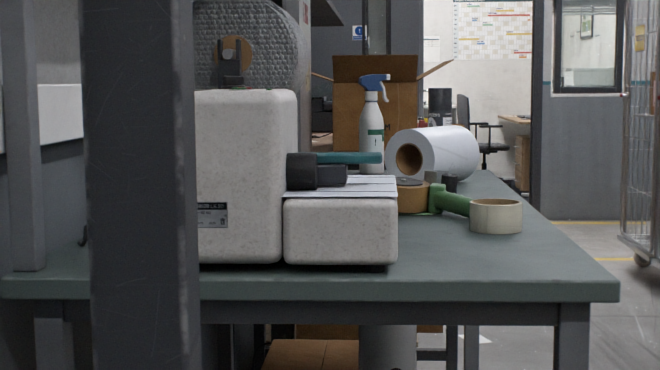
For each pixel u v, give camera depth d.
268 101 1.142
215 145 1.151
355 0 5.658
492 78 10.228
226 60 1.983
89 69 0.603
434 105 2.310
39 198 1.207
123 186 0.612
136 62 0.601
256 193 1.155
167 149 0.607
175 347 0.624
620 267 5.466
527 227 1.526
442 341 3.958
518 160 8.967
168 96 0.602
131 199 0.613
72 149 1.530
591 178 7.247
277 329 2.879
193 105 0.642
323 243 1.158
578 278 1.134
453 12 10.159
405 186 1.658
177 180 0.610
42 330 1.205
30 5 1.176
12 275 1.180
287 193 1.194
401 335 1.808
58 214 1.463
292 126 1.298
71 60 1.526
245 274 1.175
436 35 10.206
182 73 0.607
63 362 1.209
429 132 2.053
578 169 7.245
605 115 7.180
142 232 0.615
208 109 1.145
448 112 2.314
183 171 0.612
